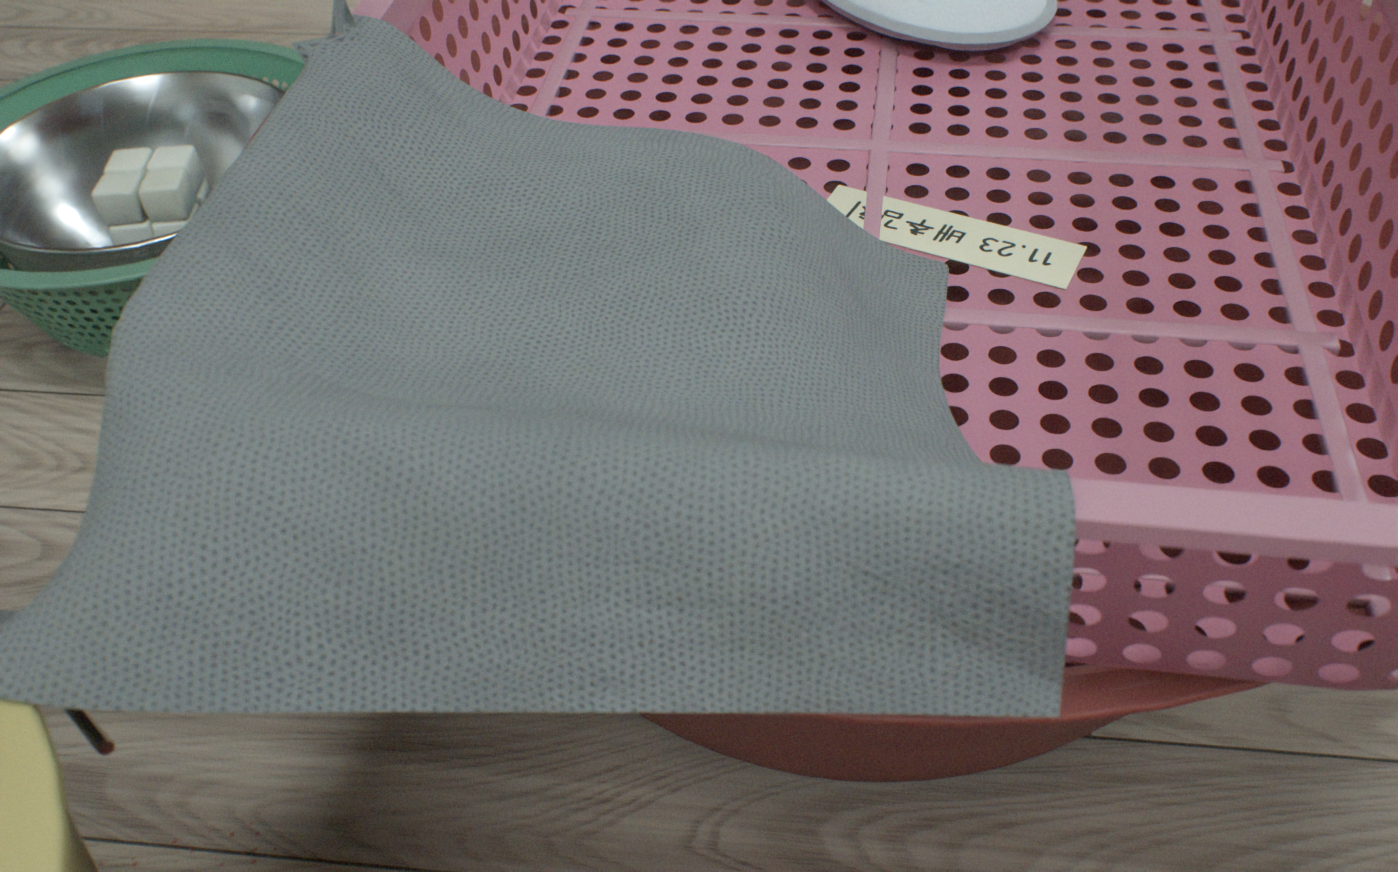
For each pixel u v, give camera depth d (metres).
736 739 0.475
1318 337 0.420
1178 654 0.316
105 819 0.535
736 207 0.389
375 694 0.283
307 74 0.406
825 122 0.531
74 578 0.275
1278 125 0.622
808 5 0.609
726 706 0.283
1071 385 0.409
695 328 0.355
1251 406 0.619
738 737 0.467
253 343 0.321
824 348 0.367
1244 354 0.417
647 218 0.389
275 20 1.069
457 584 0.277
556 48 0.586
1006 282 0.449
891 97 0.542
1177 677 0.332
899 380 0.383
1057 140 0.515
